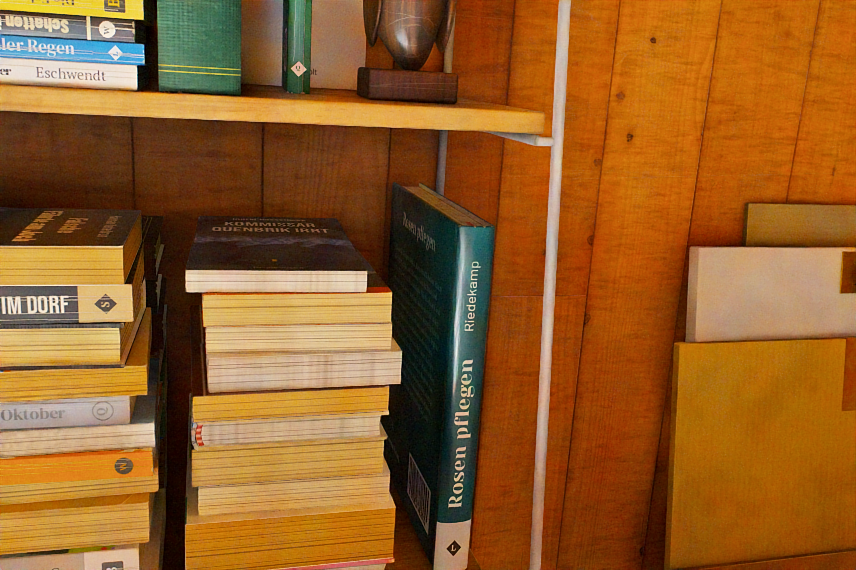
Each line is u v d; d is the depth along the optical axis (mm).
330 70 721
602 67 807
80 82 459
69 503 482
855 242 924
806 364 886
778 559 891
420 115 508
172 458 793
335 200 771
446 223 607
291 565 535
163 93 466
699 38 827
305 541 533
